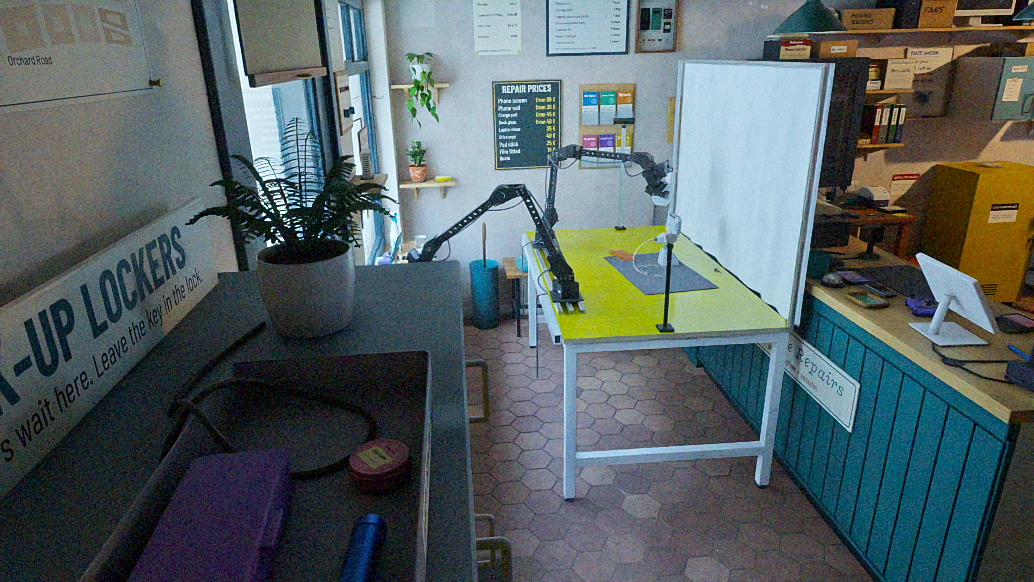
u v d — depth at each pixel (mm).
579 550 2533
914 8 4002
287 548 402
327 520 426
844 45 4008
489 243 4602
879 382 2197
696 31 4235
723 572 2409
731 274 3340
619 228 4001
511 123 4311
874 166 4671
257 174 646
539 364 4044
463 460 488
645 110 4381
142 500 389
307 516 430
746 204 3006
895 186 4736
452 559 393
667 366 3975
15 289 547
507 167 4409
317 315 692
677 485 2894
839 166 4278
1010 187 4358
